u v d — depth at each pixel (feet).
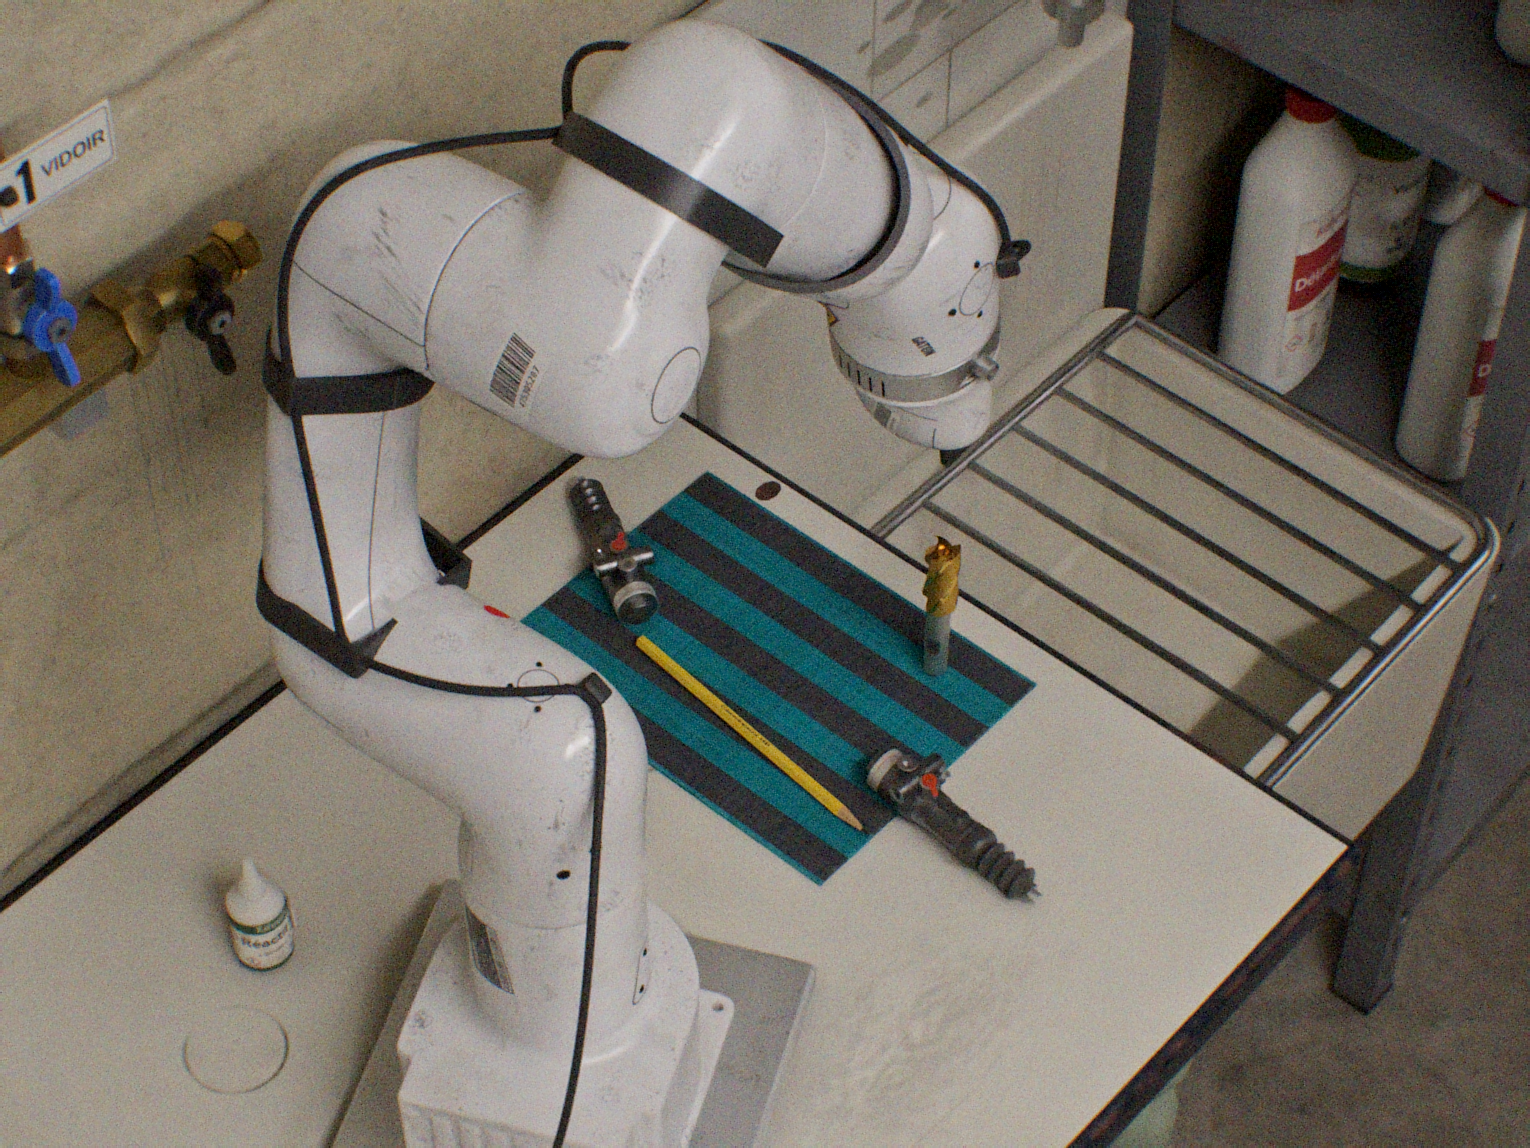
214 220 4.510
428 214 3.588
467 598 4.064
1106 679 6.917
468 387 3.603
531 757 3.895
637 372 3.504
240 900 4.701
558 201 3.524
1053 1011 4.768
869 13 5.593
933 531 6.572
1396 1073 7.769
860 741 5.130
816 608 5.333
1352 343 7.251
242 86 4.402
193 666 5.046
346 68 4.566
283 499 3.899
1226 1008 4.813
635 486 5.543
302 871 4.947
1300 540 6.331
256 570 5.048
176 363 4.613
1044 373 6.697
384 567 4.031
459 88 4.813
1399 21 6.200
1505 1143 7.617
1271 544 6.824
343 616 4.006
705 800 5.043
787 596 5.351
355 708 4.012
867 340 4.282
